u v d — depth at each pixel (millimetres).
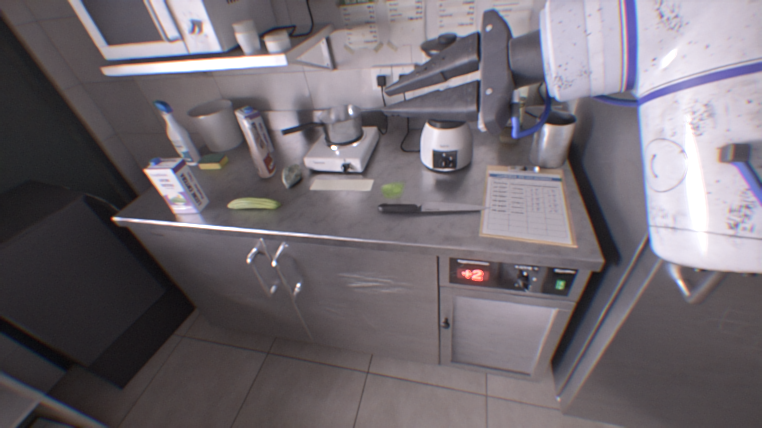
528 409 1289
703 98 226
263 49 971
